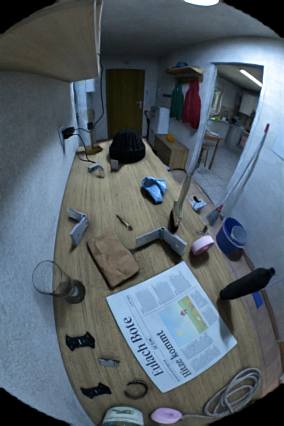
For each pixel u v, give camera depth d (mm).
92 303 278
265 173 900
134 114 3004
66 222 443
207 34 479
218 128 3136
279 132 604
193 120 1626
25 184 254
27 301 168
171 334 227
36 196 308
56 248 372
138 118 3111
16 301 138
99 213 478
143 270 349
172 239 374
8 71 75
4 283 128
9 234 178
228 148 3816
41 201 336
